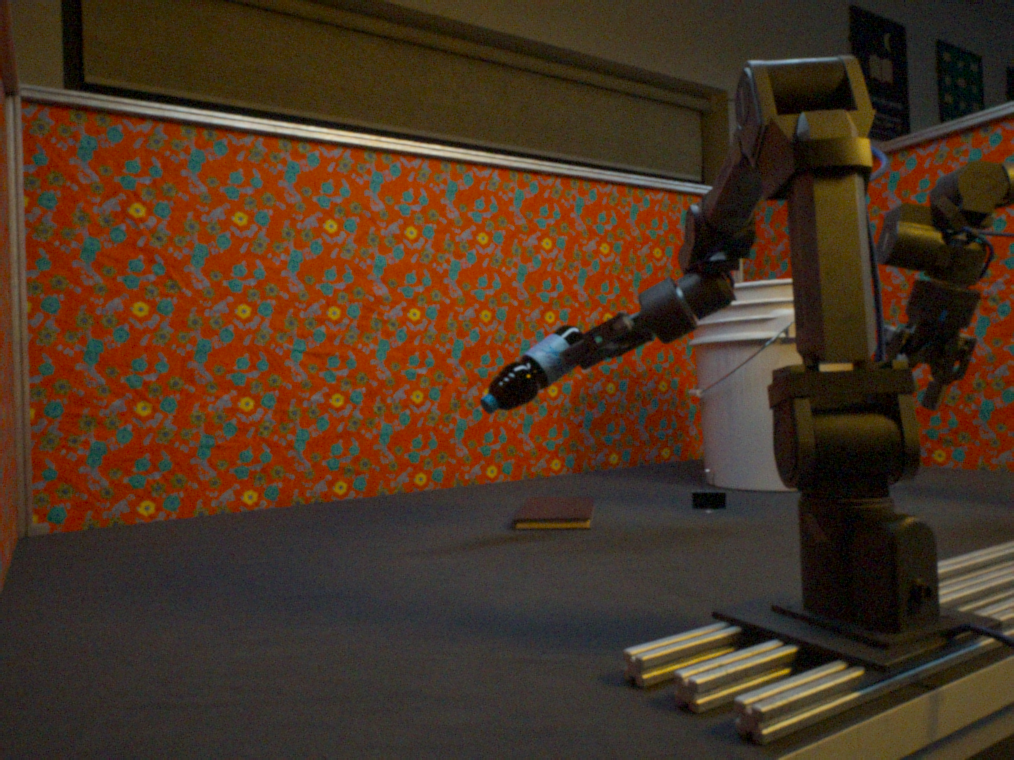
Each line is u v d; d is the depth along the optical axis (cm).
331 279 141.8
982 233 88.5
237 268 132.9
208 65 246.5
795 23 391.6
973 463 149.5
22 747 43.6
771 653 48.3
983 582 62.5
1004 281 143.8
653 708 45.5
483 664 53.9
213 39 247.5
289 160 138.4
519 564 84.0
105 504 121.0
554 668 52.6
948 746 48.9
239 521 121.0
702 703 44.5
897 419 51.4
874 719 43.3
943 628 48.6
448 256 154.9
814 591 52.5
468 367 156.5
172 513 126.1
